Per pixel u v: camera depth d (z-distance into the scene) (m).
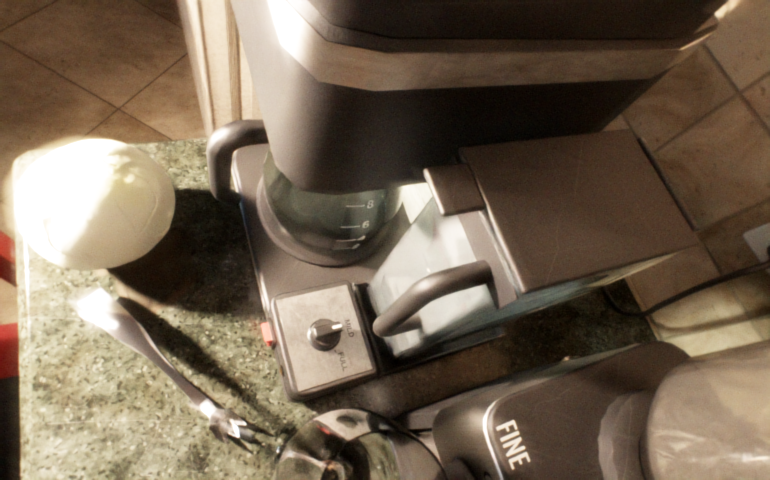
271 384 0.381
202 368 0.371
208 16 0.777
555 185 0.210
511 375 0.408
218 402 0.363
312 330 0.324
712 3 0.180
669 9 0.174
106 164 0.321
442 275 0.194
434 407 0.330
